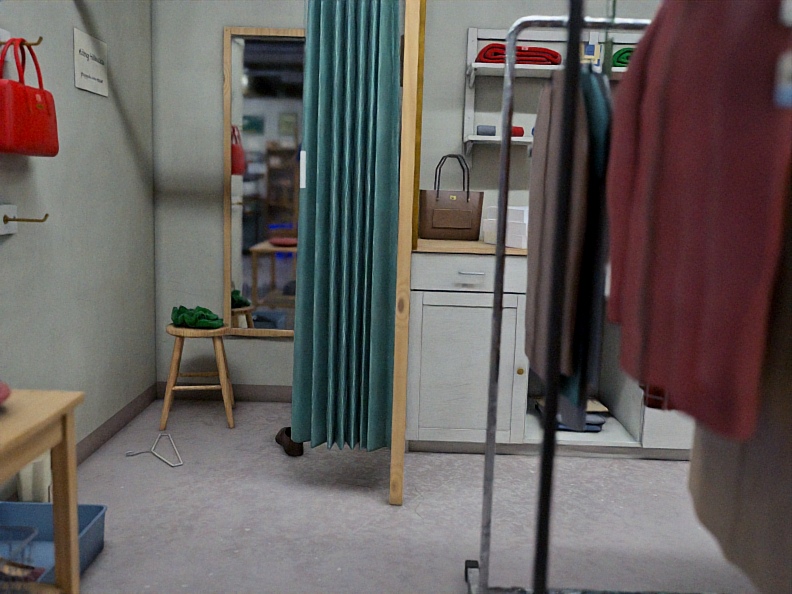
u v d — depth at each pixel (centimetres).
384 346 258.4
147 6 345.3
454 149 359.2
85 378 289.4
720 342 85.8
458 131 358.0
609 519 252.8
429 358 303.5
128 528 234.9
